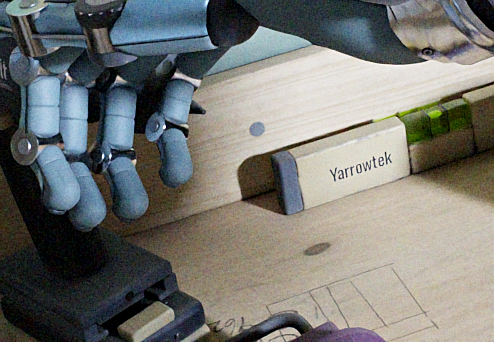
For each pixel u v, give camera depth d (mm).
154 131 580
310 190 880
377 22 454
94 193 561
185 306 748
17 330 789
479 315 758
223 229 883
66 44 513
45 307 749
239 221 888
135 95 584
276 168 867
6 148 731
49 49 519
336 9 456
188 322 747
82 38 504
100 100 585
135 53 501
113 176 572
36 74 542
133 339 724
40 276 761
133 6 492
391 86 906
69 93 566
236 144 889
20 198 745
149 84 603
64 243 744
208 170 891
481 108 895
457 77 919
